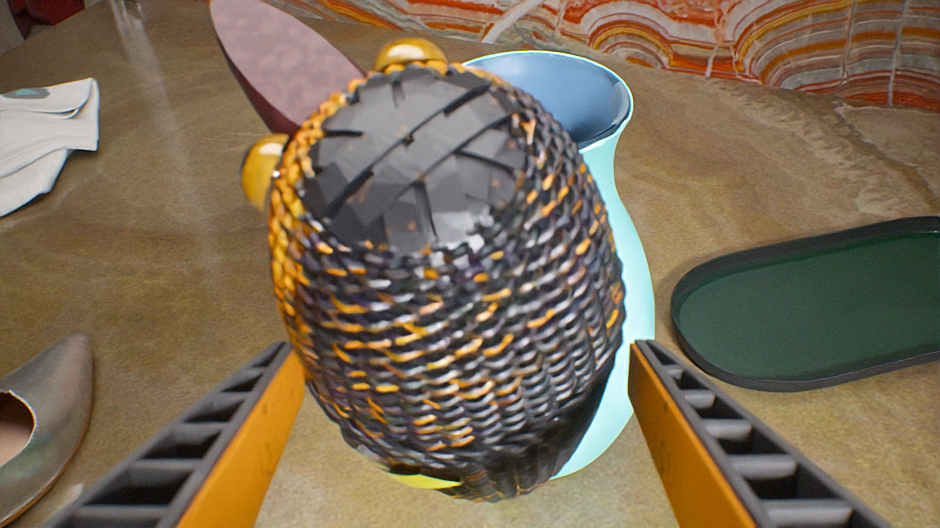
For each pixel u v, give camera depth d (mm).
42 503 507
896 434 520
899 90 818
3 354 610
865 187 724
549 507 491
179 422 124
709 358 572
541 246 128
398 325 124
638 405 158
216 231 716
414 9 990
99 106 901
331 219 125
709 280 633
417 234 120
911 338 578
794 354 571
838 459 507
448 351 129
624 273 421
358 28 1027
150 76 951
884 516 476
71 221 737
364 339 129
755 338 585
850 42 808
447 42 984
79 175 795
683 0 850
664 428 137
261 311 634
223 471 112
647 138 801
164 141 837
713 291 624
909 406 536
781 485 113
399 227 121
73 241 714
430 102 129
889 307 603
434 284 122
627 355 437
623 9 883
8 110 839
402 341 126
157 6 1113
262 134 839
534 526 482
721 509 106
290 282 135
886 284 622
